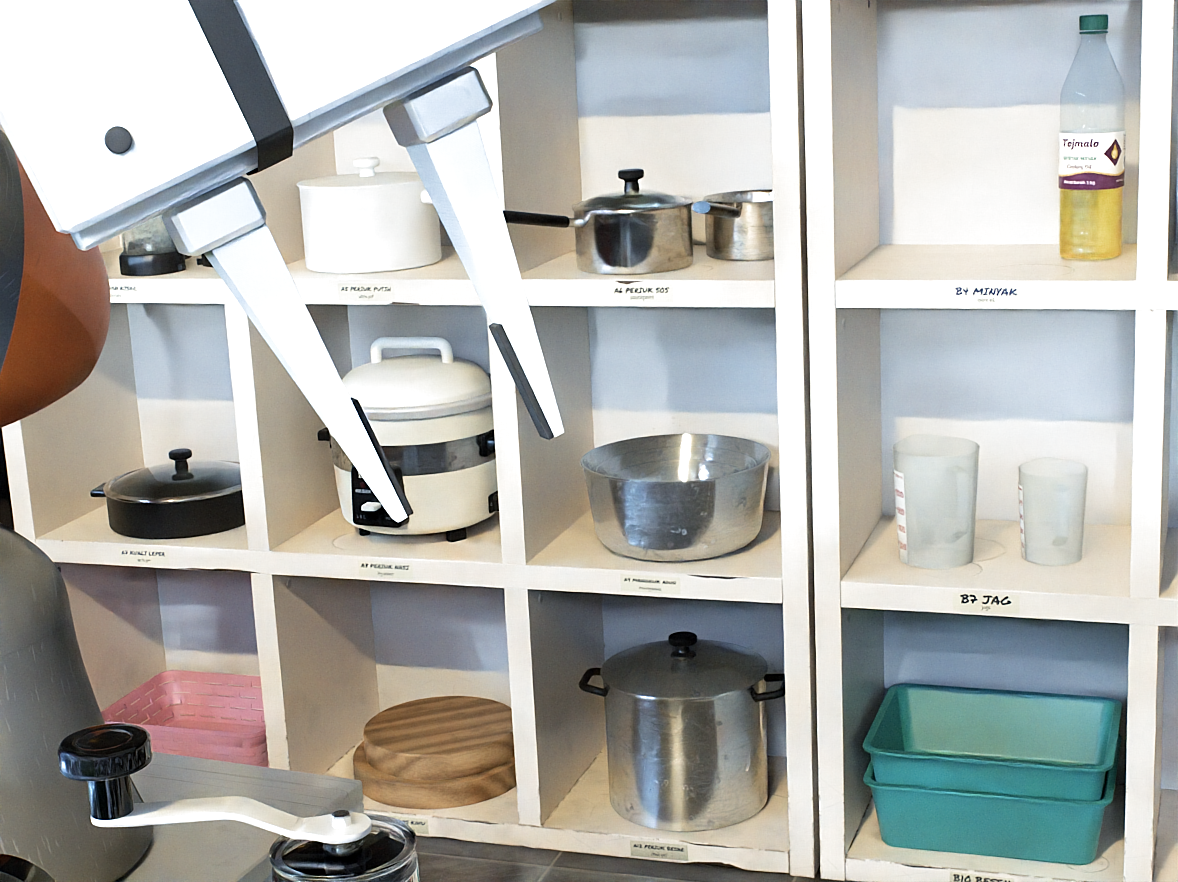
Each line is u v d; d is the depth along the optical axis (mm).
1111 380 2612
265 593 2758
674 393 2819
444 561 2650
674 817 2659
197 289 2669
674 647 2758
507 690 3034
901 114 2614
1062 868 2504
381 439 2656
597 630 2924
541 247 2631
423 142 455
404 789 2780
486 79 2457
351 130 2881
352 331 2964
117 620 3085
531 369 474
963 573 2480
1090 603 2373
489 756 2806
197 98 421
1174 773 2720
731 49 2666
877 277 2381
